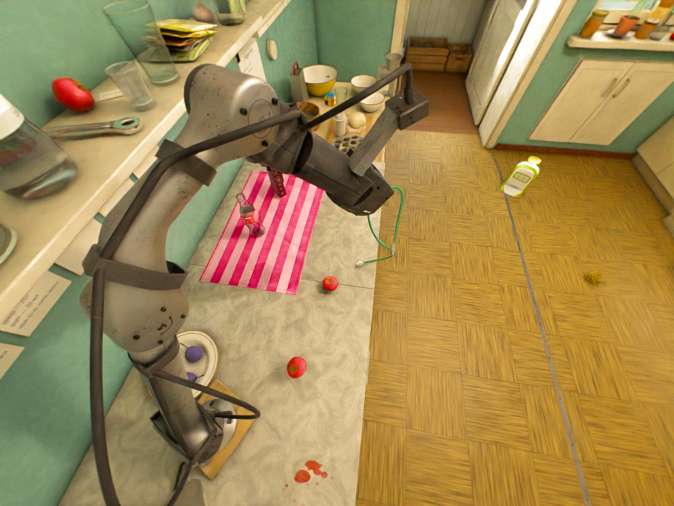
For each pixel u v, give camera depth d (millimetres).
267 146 260
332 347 637
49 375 454
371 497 1104
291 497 489
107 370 564
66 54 422
